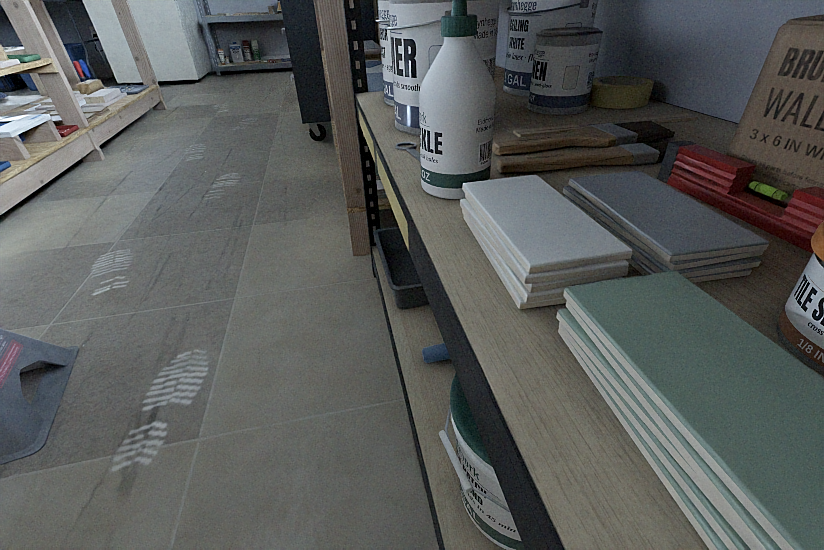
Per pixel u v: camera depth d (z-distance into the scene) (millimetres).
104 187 1912
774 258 346
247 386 909
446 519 582
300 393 887
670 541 177
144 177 2005
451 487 618
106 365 980
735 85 659
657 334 221
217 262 1341
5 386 816
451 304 314
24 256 1415
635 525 182
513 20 845
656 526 182
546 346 272
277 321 1086
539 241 305
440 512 590
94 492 731
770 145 415
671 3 754
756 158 430
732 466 161
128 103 2616
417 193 485
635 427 210
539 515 192
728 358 206
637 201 372
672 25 758
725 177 411
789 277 325
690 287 253
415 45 604
